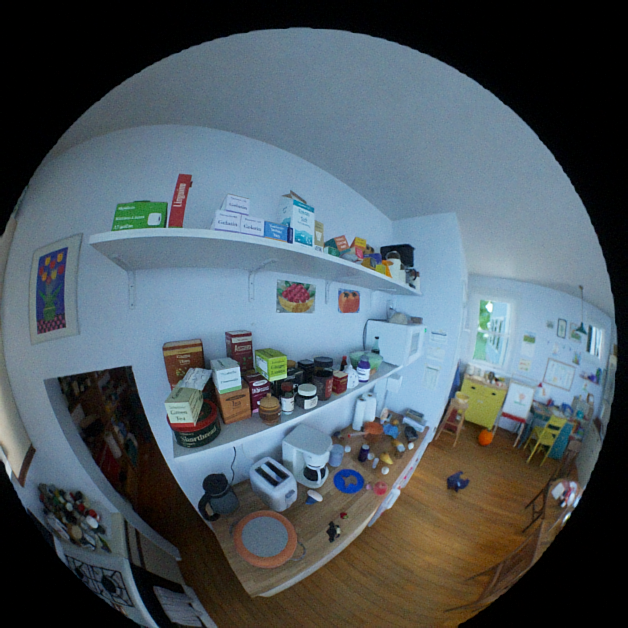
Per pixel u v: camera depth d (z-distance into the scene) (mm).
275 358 550
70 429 289
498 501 679
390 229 1278
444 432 2203
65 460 207
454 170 418
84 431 708
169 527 844
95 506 244
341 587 517
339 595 443
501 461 1179
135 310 432
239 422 520
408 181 682
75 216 163
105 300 353
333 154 592
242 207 346
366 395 1347
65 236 162
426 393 1280
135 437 1681
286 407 561
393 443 1068
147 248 277
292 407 571
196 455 369
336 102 244
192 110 190
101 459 698
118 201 271
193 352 505
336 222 882
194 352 507
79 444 318
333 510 666
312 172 704
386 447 1093
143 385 485
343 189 861
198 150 366
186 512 1077
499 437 1623
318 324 947
